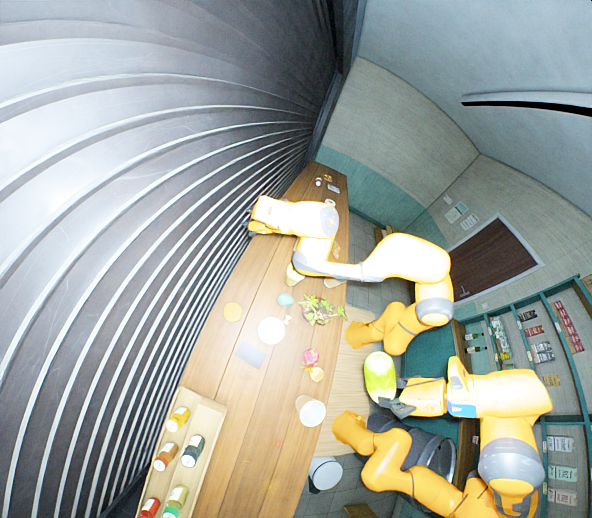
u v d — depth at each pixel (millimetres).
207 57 110
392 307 554
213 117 241
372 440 295
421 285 296
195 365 404
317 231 284
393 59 599
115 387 156
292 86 451
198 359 420
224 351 470
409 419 897
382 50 542
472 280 1151
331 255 892
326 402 450
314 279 764
